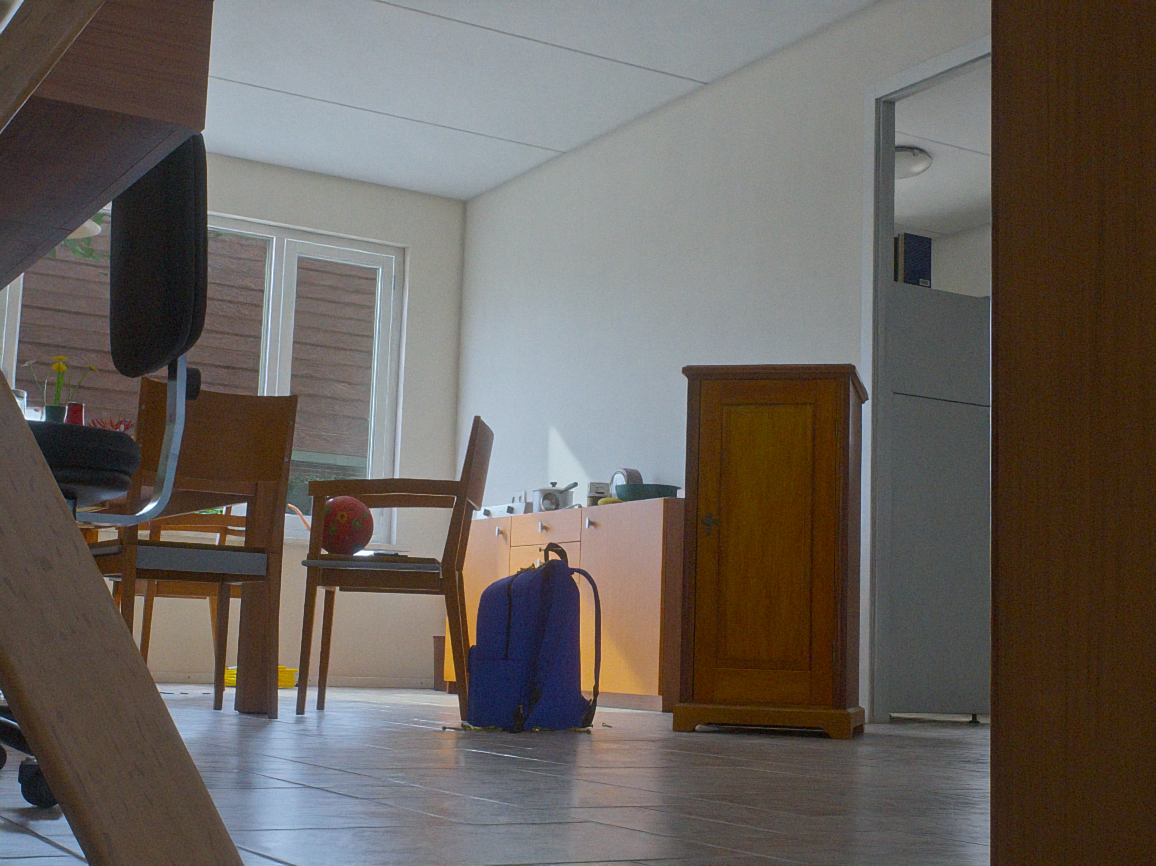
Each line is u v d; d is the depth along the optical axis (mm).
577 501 7587
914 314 6102
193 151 2152
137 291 2236
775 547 4540
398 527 8539
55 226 1811
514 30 6459
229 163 8256
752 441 4597
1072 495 1393
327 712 4969
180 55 1442
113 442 2040
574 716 4402
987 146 7683
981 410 6230
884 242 5935
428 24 6429
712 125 6927
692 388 4659
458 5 6229
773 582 4528
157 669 7822
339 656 8302
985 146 7684
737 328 6626
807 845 1803
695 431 4639
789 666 4488
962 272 9158
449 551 4696
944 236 9311
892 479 5968
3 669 395
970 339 6237
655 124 7322
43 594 400
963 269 9153
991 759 1443
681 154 7113
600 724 4804
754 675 4504
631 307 7345
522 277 8276
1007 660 1439
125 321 2305
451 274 8844
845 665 4446
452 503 5123
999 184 1505
